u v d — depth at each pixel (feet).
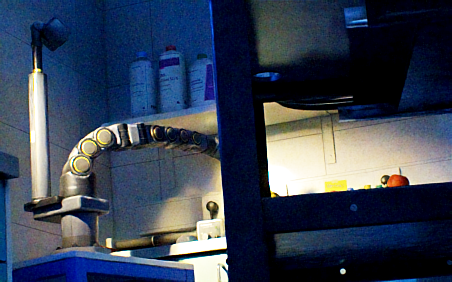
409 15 5.638
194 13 13.503
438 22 5.749
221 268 10.600
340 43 6.986
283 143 12.757
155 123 12.459
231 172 5.329
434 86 6.842
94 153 10.240
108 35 13.862
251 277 5.204
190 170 13.096
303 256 6.852
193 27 13.469
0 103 11.338
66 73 12.783
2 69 11.478
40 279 9.342
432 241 6.644
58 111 12.462
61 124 12.480
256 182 5.309
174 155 13.209
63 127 12.513
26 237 11.403
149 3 13.754
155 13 13.692
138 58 12.707
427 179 11.924
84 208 9.952
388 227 6.062
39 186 10.238
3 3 11.705
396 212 5.236
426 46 6.103
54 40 10.663
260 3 6.242
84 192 10.066
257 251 5.230
